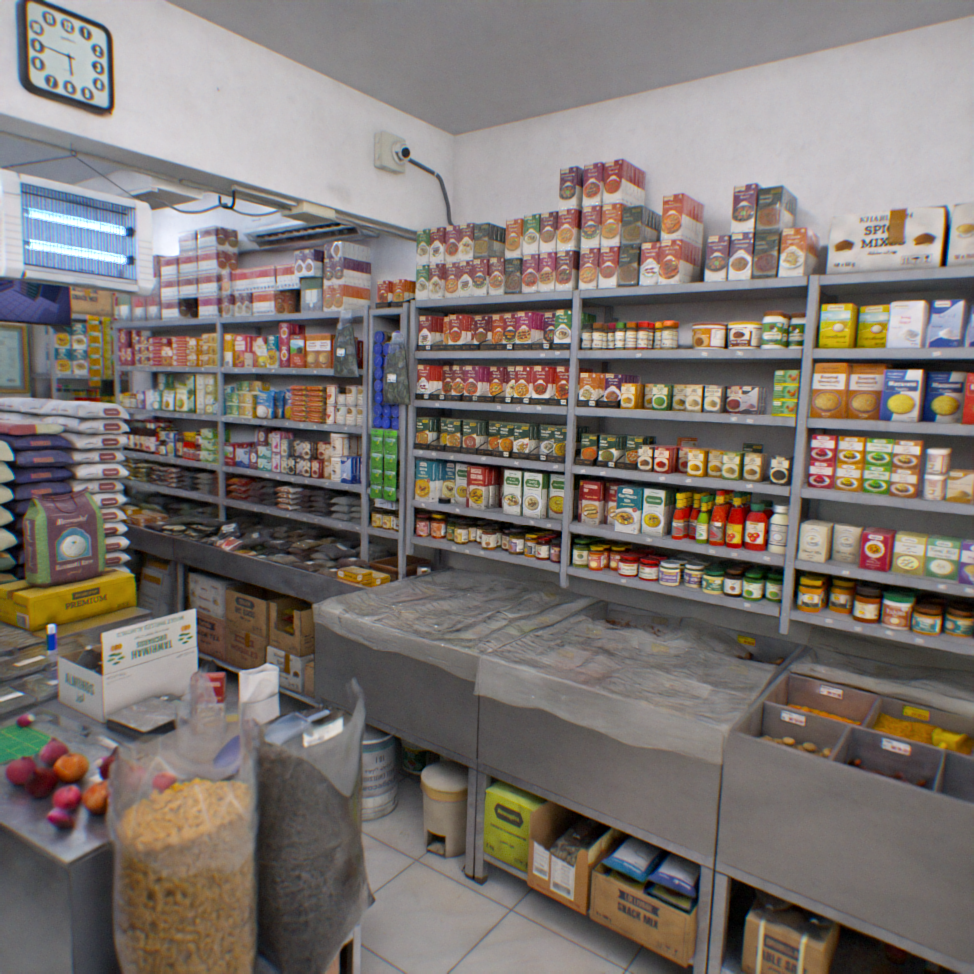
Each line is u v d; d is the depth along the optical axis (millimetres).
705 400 2799
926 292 2603
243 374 5032
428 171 3639
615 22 2581
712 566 2943
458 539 3597
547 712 2520
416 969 2358
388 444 3780
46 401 3825
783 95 2833
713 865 2200
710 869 2205
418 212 3640
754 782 2105
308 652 4025
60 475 3436
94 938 1753
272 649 4111
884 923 1926
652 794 2303
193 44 2631
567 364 3501
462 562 3993
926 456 2644
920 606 2450
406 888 2738
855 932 2372
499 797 2658
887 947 2266
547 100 3291
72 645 2902
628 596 3406
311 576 3777
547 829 2621
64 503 3208
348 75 3094
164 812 1763
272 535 4554
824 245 2789
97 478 3562
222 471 4739
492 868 2868
